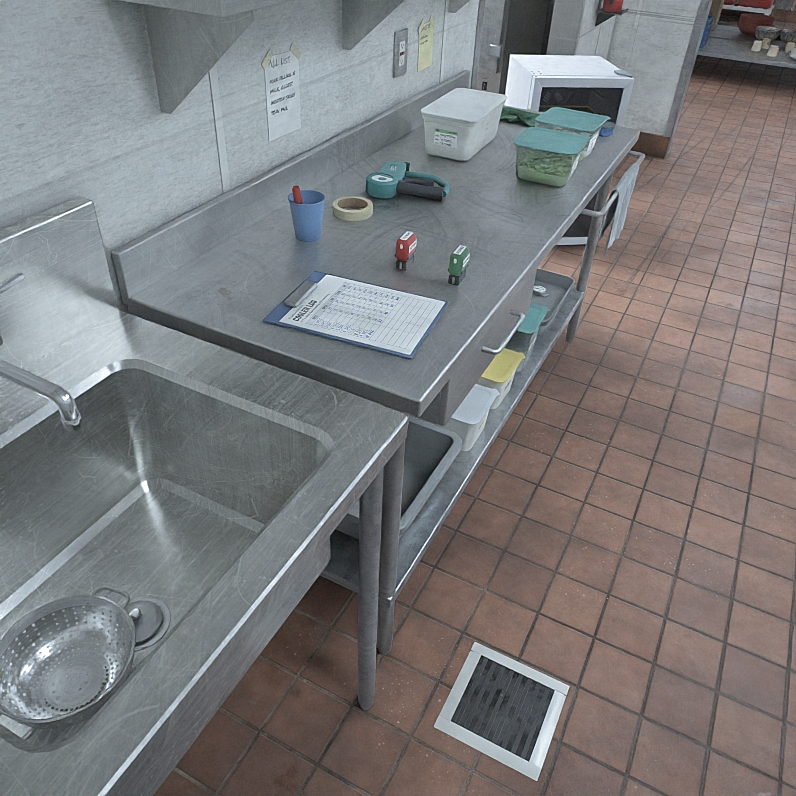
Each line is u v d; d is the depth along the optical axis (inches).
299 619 73.87
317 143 75.53
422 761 62.84
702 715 67.30
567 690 68.60
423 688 68.33
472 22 101.79
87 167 50.03
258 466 49.15
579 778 62.22
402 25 83.86
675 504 89.37
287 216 69.82
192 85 51.49
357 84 79.00
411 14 84.97
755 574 81.02
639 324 123.91
